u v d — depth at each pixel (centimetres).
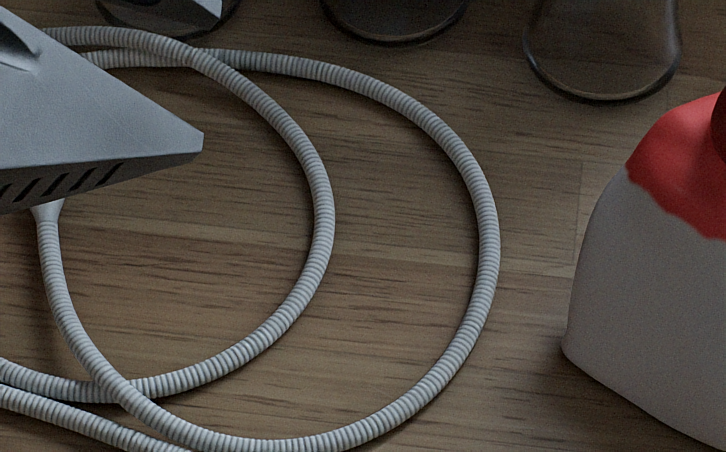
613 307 51.8
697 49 61.4
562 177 58.2
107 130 34.0
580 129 59.4
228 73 59.7
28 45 33.1
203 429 51.8
